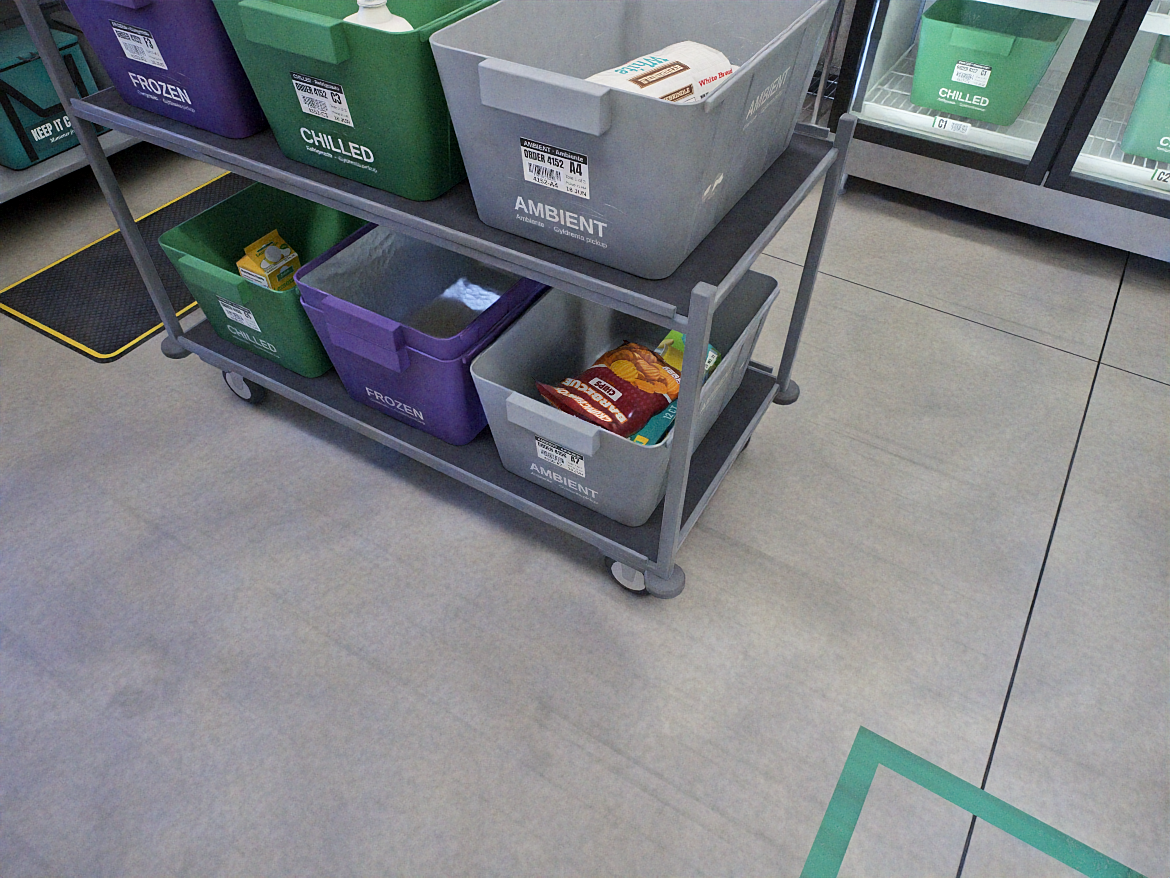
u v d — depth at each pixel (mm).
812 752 1410
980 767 1395
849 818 1332
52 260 2456
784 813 1338
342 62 1097
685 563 1691
